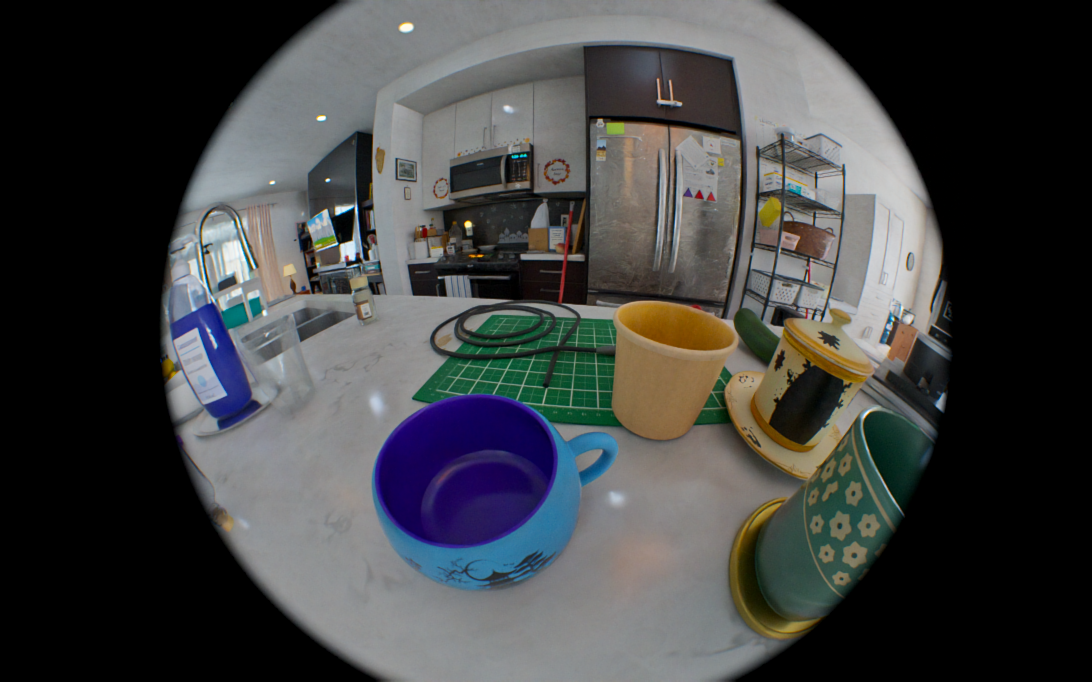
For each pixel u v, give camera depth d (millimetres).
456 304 491
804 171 721
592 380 236
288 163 1336
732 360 265
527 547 58
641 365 142
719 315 1264
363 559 62
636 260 1270
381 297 586
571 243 1843
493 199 1871
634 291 1348
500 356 272
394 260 1729
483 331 349
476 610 55
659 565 76
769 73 478
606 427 180
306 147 1280
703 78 706
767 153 760
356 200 1938
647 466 142
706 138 856
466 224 2136
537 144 1439
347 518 82
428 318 413
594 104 976
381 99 1074
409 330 361
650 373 139
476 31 692
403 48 646
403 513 85
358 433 151
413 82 992
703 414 179
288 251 2518
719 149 861
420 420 112
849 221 991
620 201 1152
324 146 1494
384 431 160
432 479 119
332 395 189
